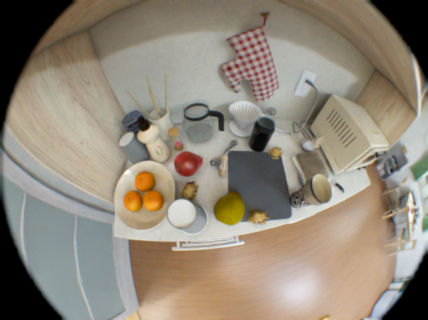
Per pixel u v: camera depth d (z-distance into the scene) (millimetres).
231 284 827
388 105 193
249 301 723
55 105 83
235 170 396
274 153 410
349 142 298
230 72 309
